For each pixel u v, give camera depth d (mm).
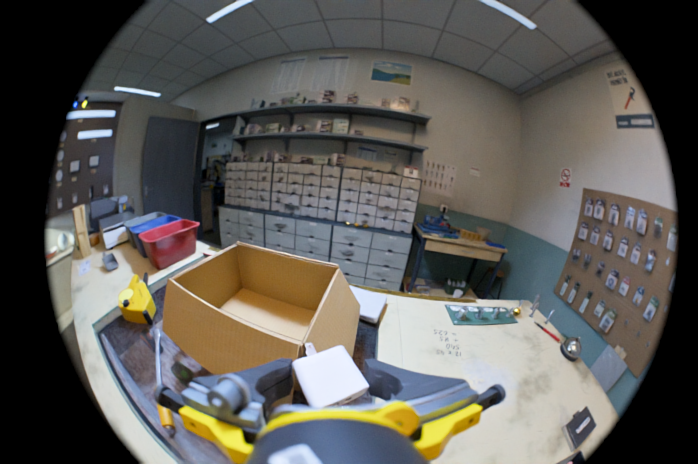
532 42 424
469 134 1618
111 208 332
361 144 1793
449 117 1595
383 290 526
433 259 2058
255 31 896
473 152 1670
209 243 2415
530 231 1406
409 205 1706
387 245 1716
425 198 1881
